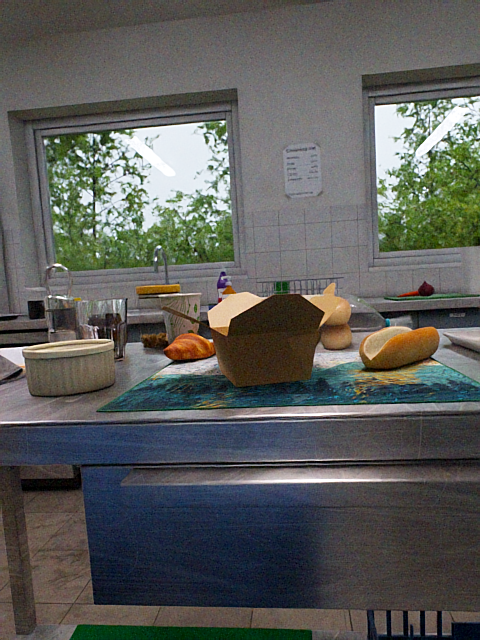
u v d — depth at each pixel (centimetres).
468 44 241.5
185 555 43.6
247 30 251.7
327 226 257.9
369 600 42.2
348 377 54.2
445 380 49.6
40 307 226.9
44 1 232.2
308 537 42.1
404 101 264.2
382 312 203.9
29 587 109.9
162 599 44.3
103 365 55.9
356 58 247.7
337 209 256.4
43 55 264.2
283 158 256.9
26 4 233.8
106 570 44.6
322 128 253.3
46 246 294.3
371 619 94.7
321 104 252.0
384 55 246.1
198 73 256.7
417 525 41.0
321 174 256.0
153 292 88.1
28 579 109.6
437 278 255.0
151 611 142.8
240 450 41.3
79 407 47.4
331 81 250.2
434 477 37.4
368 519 41.4
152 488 39.5
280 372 52.8
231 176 277.8
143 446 42.2
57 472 226.4
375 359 55.9
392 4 243.0
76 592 154.0
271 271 263.7
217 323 63.4
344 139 252.8
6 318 232.8
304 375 53.6
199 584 43.7
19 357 86.6
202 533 43.1
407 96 263.1
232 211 280.0
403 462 40.6
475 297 198.9
